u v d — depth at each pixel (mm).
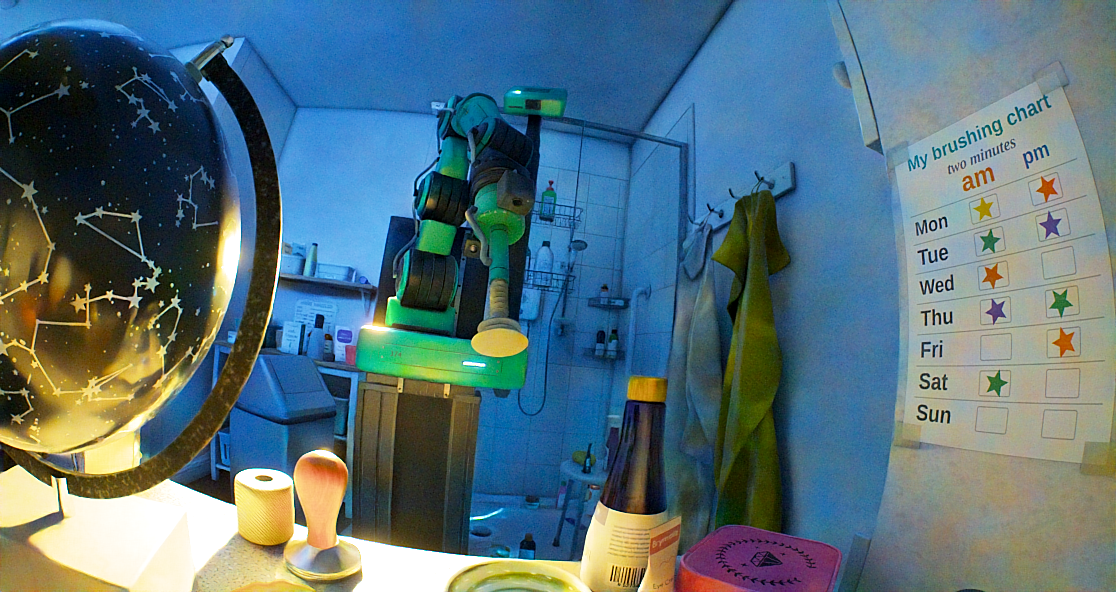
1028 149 113
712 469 1104
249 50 1543
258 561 188
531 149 459
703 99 1525
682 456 1148
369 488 757
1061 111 83
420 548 764
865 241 685
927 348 191
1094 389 69
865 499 572
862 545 204
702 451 1096
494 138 429
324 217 2210
